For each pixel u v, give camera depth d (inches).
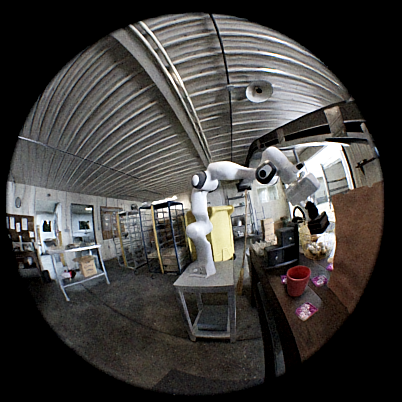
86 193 109.84
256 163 88.41
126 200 193.94
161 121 49.60
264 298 25.09
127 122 42.99
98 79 13.22
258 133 65.68
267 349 6.92
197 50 13.98
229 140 74.42
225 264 33.26
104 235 133.55
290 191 15.90
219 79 27.71
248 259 49.17
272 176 16.32
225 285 21.64
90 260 56.30
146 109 38.67
